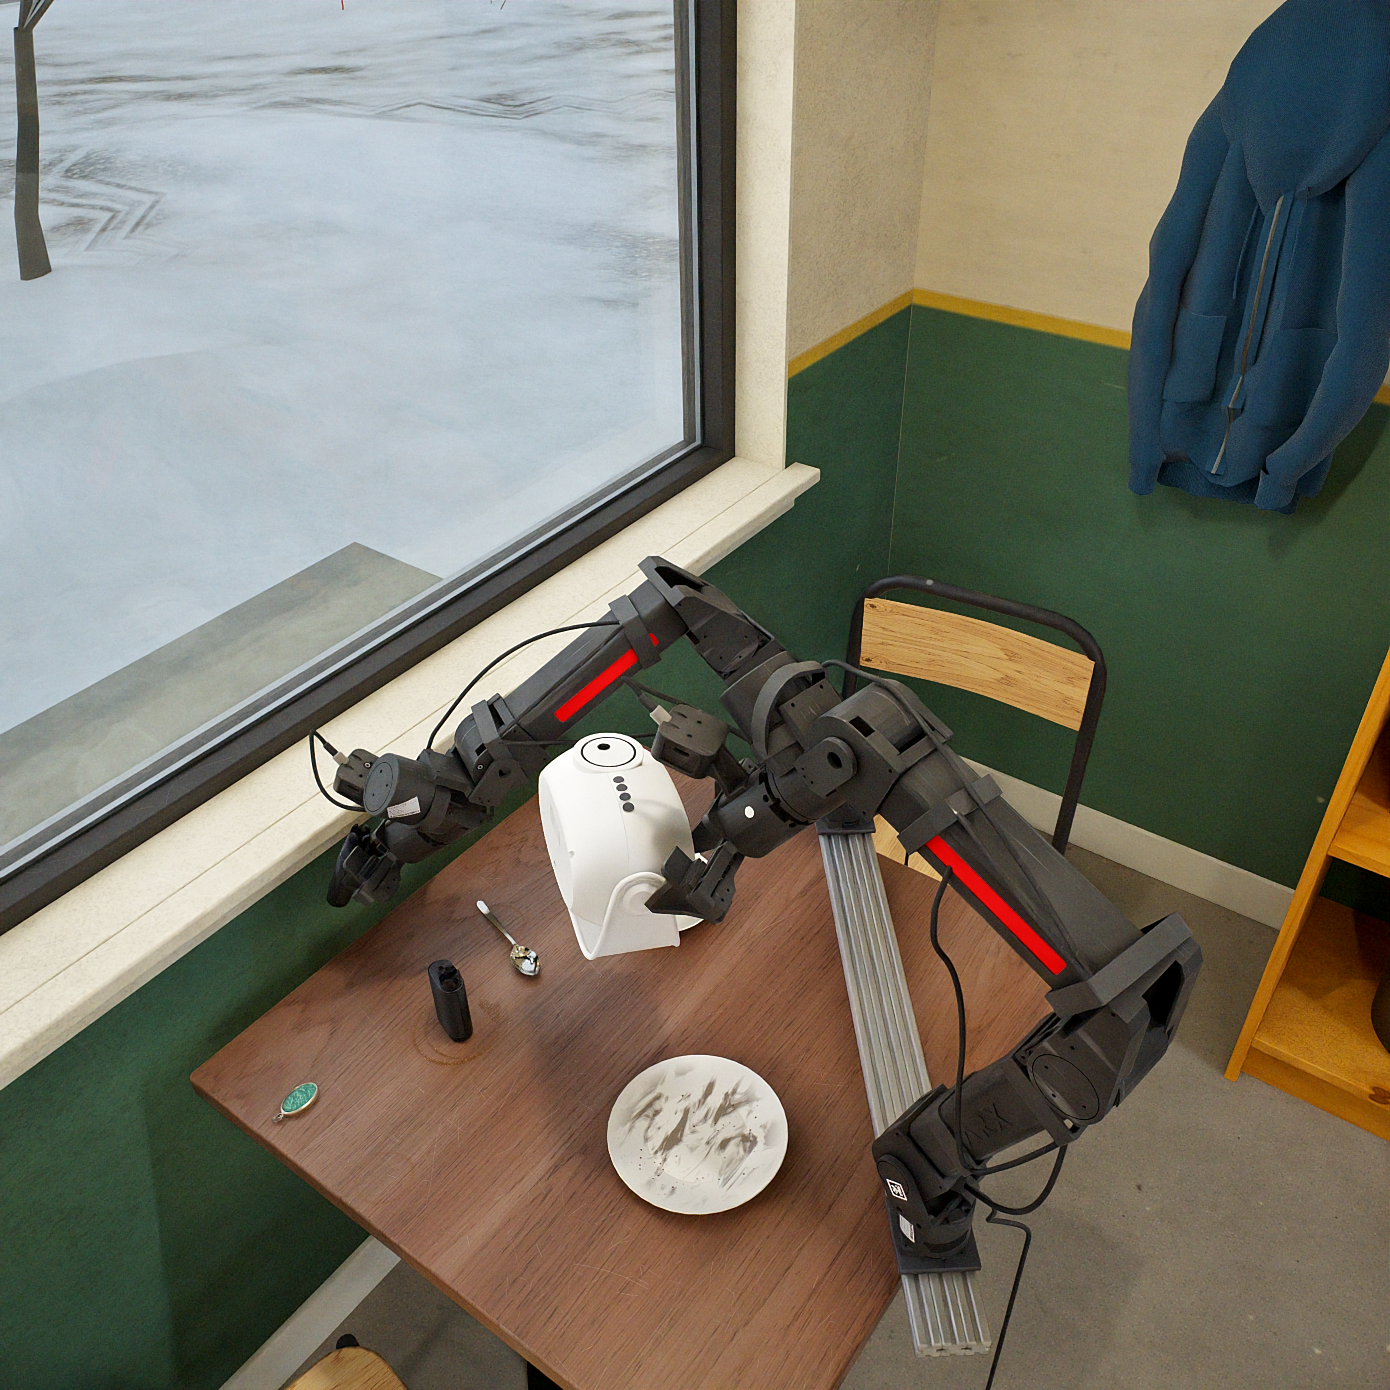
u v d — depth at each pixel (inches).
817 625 91.06
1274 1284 71.32
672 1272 42.50
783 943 54.16
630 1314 41.38
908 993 50.83
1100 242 75.83
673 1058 48.68
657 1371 39.90
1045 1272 72.15
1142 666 88.80
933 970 52.80
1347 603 77.82
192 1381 62.16
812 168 69.60
